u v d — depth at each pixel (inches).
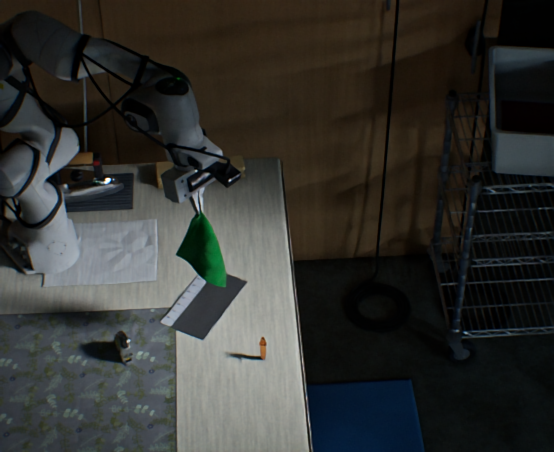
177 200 106.48
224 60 151.53
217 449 110.95
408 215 171.50
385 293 171.00
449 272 172.95
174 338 120.65
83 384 116.52
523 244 178.30
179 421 113.28
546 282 172.70
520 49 148.16
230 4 146.03
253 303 124.01
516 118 148.41
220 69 152.42
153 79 106.46
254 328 121.55
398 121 159.85
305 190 167.10
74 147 121.17
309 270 174.84
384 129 160.62
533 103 150.53
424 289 171.92
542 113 149.07
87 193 134.33
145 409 114.29
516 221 181.85
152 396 115.40
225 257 128.84
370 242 174.66
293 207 169.12
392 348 164.07
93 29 147.25
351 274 174.19
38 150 117.95
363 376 160.61
